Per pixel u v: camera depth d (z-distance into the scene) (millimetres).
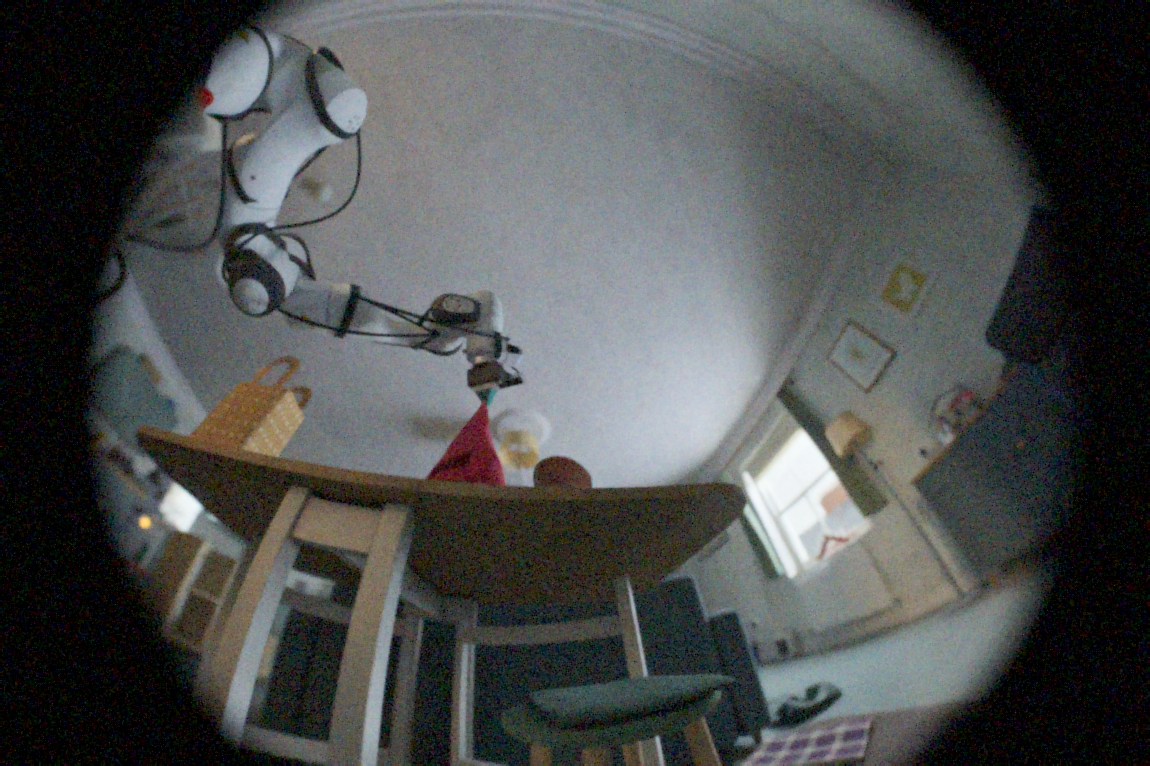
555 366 2329
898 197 1213
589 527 428
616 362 2372
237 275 243
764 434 2801
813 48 605
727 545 3116
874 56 455
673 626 886
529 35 880
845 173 1408
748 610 2490
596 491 382
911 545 1104
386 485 317
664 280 1953
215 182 824
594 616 893
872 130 983
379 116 1011
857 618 1272
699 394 2725
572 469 664
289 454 2649
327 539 271
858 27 367
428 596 583
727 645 825
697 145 1362
